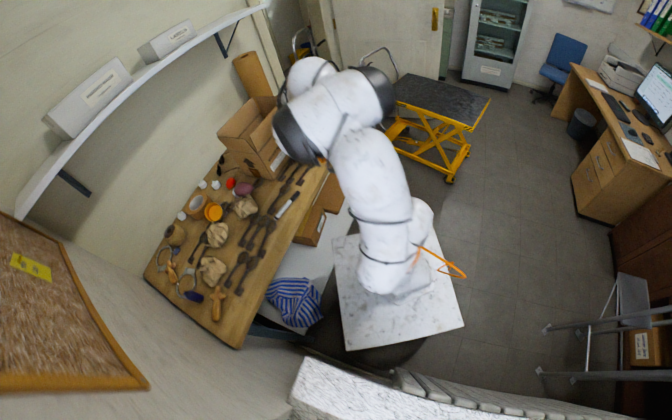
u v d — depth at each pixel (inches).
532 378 40.39
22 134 10.86
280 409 14.17
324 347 52.59
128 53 19.08
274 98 32.56
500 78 92.03
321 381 16.68
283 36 123.51
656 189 35.40
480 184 71.19
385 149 12.63
